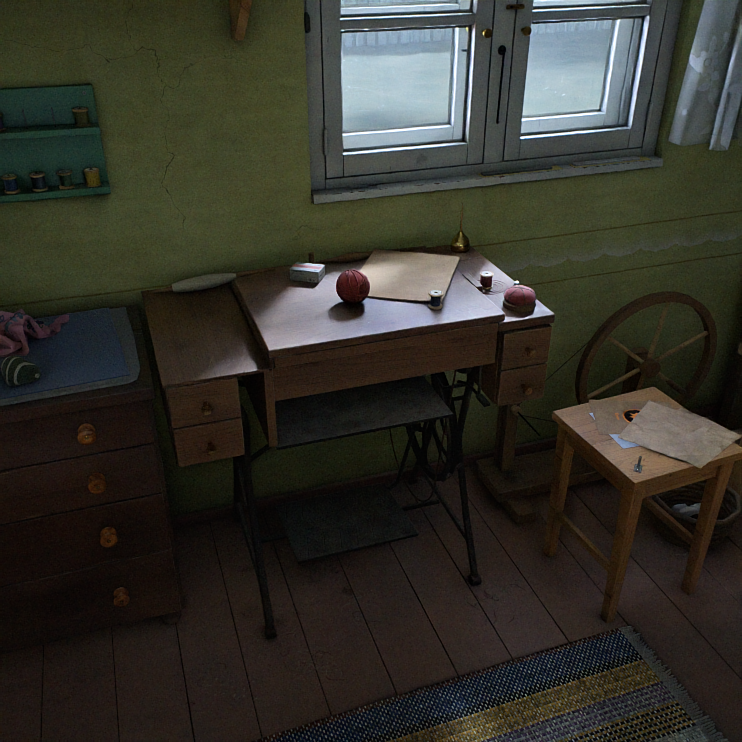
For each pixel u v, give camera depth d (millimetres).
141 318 1945
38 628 1784
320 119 1885
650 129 2193
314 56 1813
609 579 1907
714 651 1892
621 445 1834
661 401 2003
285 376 1587
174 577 1840
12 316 1681
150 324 1726
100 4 1604
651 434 1866
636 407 1973
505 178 2069
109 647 1900
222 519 2296
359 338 1597
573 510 2331
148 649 1894
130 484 1682
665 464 1775
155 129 1748
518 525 2268
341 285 1689
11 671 1843
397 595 2041
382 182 2011
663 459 1791
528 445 2555
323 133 1894
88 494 1661
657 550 2187
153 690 1796
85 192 1710
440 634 1932
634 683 1811
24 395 1523
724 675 1834
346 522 2108
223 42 1710
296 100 1816
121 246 1846
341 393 1870
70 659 1871
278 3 1708
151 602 1853
